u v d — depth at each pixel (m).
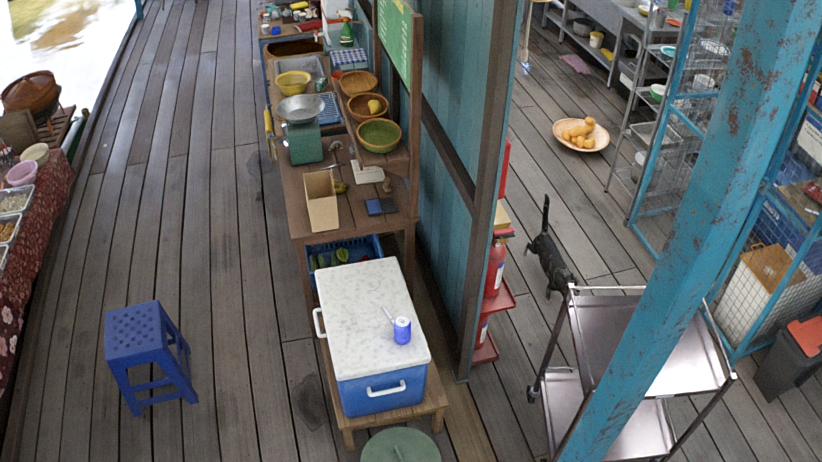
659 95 3.282
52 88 4.020
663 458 2.277
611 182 4.135
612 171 3.907
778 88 0.613
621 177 4.184
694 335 2.027
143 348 2.376
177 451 2.483
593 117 4.828
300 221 2.597
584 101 5.035
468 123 2.144
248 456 2.499
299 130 2.796
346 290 2.423
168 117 4.756
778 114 0.646
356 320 2.304
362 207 2.676
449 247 2.722
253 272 3.401
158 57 5.725
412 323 2.298
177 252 3.510
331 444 2.577
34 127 3.868
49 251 3.401
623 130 3.669
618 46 4.910
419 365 2.207
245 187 4.016
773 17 0.561
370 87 2.835
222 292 3.274
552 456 2.246
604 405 1.176
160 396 2.578
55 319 3.031
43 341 2.896
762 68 0.603
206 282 3.326
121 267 3.390
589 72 5.476
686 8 2.990
